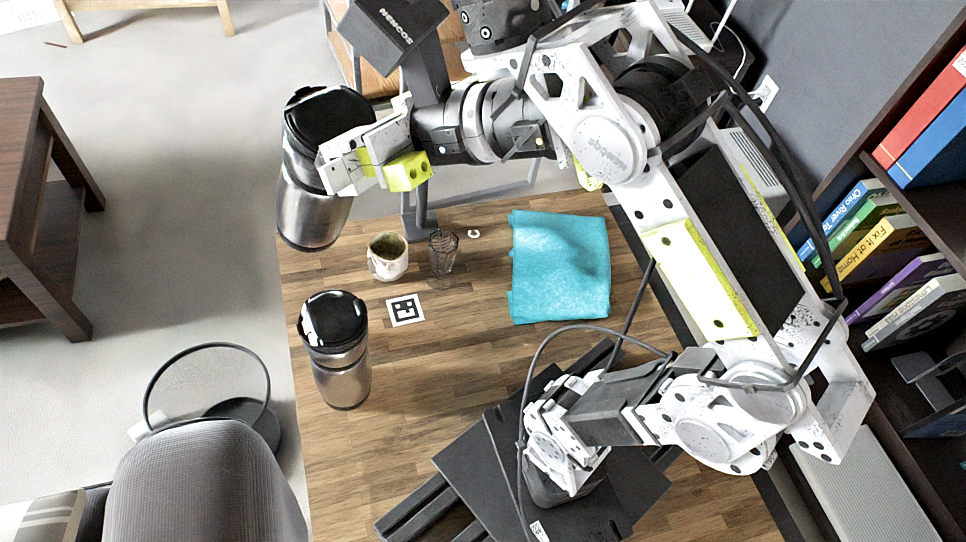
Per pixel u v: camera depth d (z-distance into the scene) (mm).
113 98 2187
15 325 1531
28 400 1529
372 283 965
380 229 1030
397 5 401
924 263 1231
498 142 417
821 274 1523
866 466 1584
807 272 1521
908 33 1413
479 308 961
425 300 958
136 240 1845
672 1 1945
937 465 1252
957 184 1223
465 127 424
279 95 2299
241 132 2162
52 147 1664
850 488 1544
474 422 849
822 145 1702
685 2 1950
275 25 2549
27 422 1498
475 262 1013
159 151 2065
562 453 626
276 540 905
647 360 941
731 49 1820
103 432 1505
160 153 2060
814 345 368
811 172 1755
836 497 1526
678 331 983
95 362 1607
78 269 1763
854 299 1487
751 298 357
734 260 356
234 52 2415
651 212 357
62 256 1647
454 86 491
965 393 1364
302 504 1460
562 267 994
